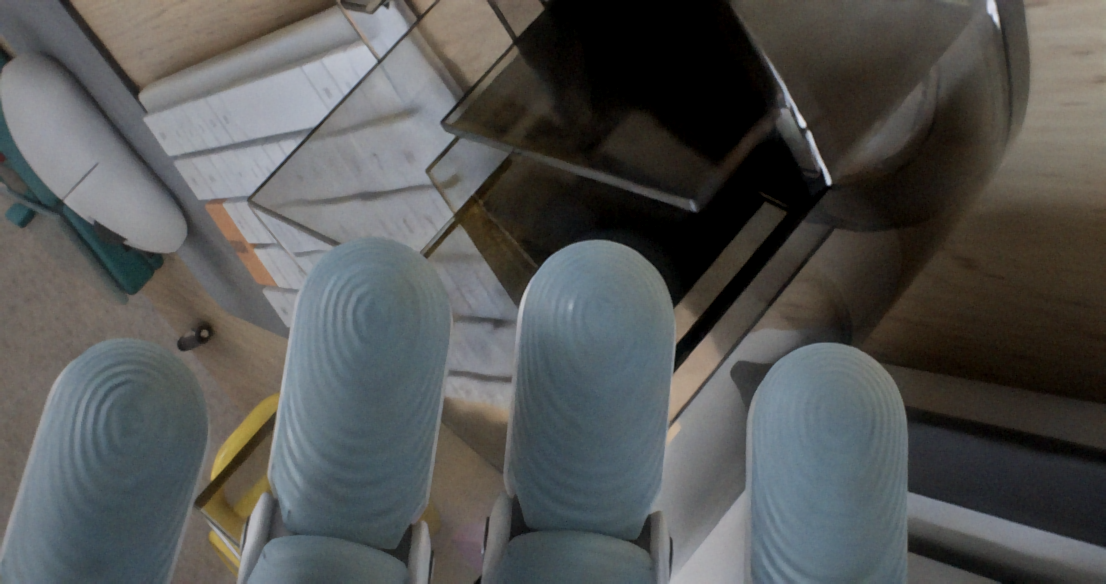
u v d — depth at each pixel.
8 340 1.258
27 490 0.132
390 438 0.148
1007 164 0.297
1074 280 0.306
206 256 0.932
